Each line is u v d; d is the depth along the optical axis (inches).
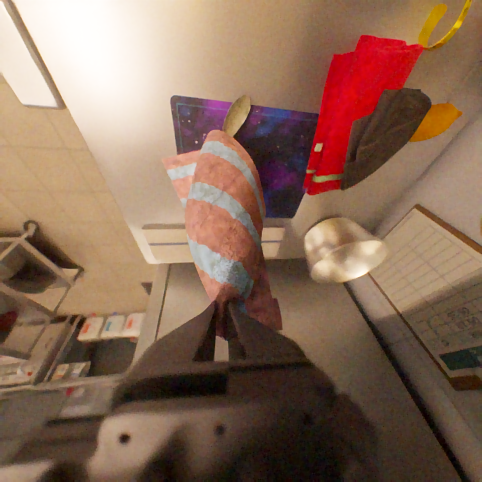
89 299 94.00
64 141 40.68
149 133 10.33
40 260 56.18
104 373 107.70
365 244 16.80
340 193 15.12
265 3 7.37
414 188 15.77
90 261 71.94
